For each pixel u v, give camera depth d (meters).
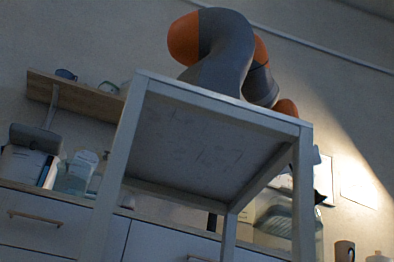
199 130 0.943
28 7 2.299
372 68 2.955
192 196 1.180
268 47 2.750
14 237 1.276
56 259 1.281
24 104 2.019
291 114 1.829
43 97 2.017
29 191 1.348
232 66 1.096
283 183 2.250
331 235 2.199
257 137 0.934
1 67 2.077
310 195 0.801
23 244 1.274
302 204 0.785
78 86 1.919
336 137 2.548
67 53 2.235
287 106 1.833
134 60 2.353
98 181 1.944
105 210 0.670
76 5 2.411
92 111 2.052
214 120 0.906
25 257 1.259
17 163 1.587
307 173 0.824
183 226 1.448
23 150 1.617
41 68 2.142
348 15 3.178
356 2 3.212
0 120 1.945
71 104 2.030
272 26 2.862
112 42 2.365
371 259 2.028
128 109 0.775
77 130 2.036
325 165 2.401
